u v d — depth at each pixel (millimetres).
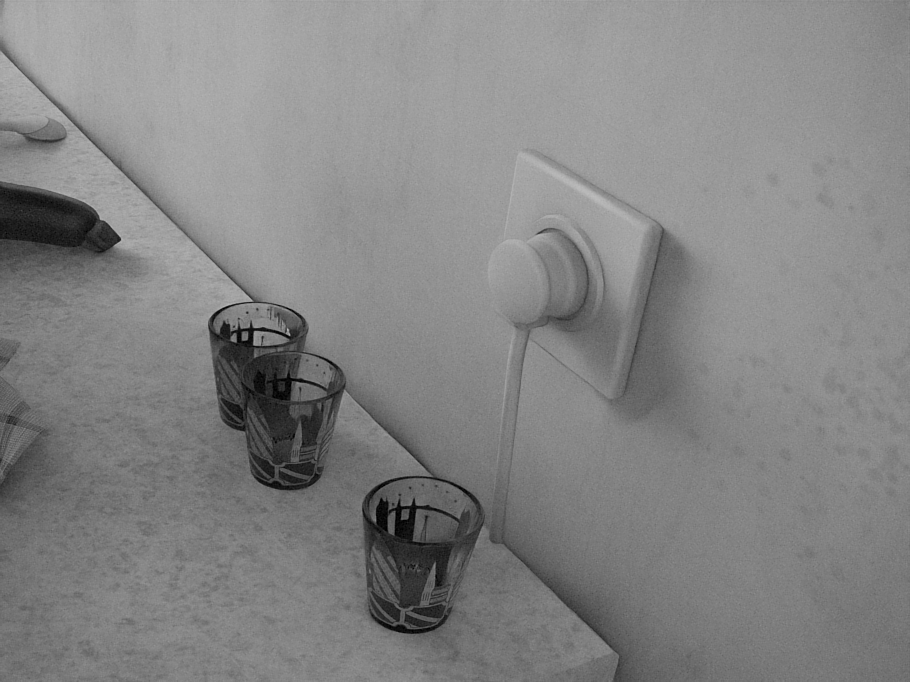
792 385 447
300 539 588
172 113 864
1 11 1167
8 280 770
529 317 512
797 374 444
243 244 811
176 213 896
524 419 592
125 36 909
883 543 427
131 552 567
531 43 526
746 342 462
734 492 484
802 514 456
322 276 729
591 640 549
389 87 626
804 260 430
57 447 629
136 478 614
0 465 588
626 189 498
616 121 494
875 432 420
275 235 769
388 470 642
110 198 886
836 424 434
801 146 420
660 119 473
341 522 602
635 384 520
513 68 540
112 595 541
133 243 829
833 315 425
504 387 600
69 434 639
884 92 387
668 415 507
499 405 606
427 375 656
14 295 755
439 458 664
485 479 631
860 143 399
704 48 446
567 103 516
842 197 410
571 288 511
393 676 518
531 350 575
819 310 429
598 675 540
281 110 727
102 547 568
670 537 522
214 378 699
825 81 405
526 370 582
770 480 467
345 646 530
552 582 602
